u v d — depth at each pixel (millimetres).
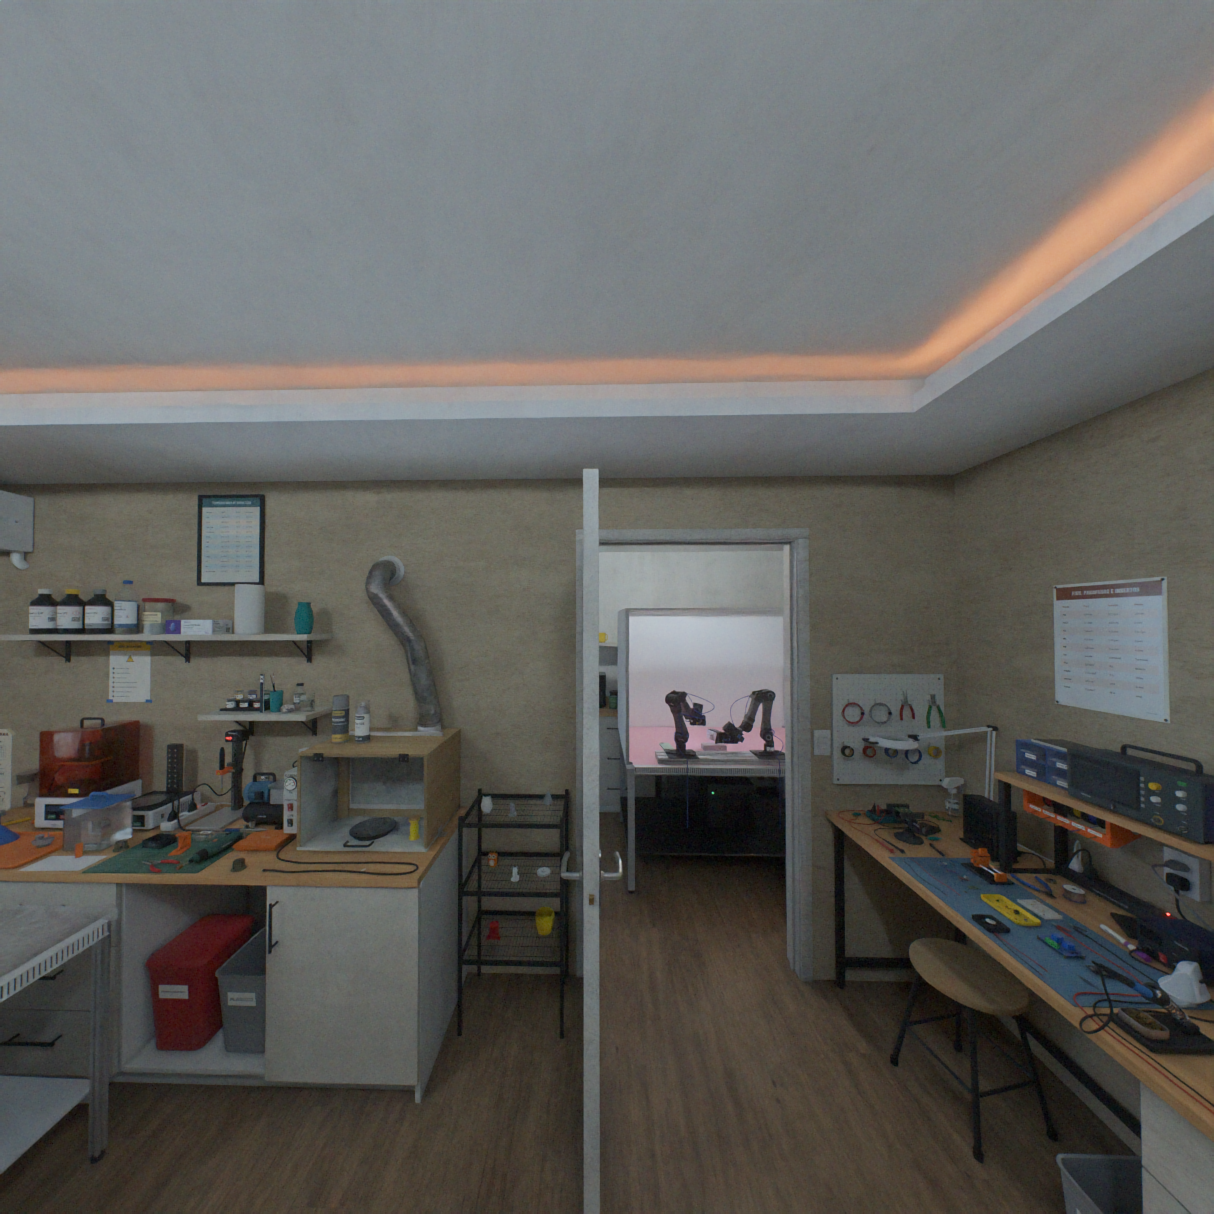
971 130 796
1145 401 1347
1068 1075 1569
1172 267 860
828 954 2044
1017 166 858
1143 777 1159
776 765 2677
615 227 990
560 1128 1444
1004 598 1812
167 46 679
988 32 663
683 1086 1574
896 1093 1550
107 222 976
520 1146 1394
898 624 2060
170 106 757
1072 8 638
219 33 664
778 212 954
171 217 965
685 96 744
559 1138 1416
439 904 1712
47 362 1500
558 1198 1268
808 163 852
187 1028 1600
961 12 642
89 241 1025
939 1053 1693
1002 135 804
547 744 2096
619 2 631
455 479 2127
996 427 1566
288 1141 1408
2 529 2064
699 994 1963
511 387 1653
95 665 2164
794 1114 1484
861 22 652
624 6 635
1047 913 1306
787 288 1171
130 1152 1379
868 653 2062
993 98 747
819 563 2075
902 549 2065
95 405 1697
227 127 789
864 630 2064
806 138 808
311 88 732
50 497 2185
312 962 1518
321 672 2132
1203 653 1220
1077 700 1534
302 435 1627
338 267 1101
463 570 2121
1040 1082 1432
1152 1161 864
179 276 1129
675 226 988
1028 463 1711
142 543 2168
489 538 2120
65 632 2025
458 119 777
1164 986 1032
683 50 684
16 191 906
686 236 1013
